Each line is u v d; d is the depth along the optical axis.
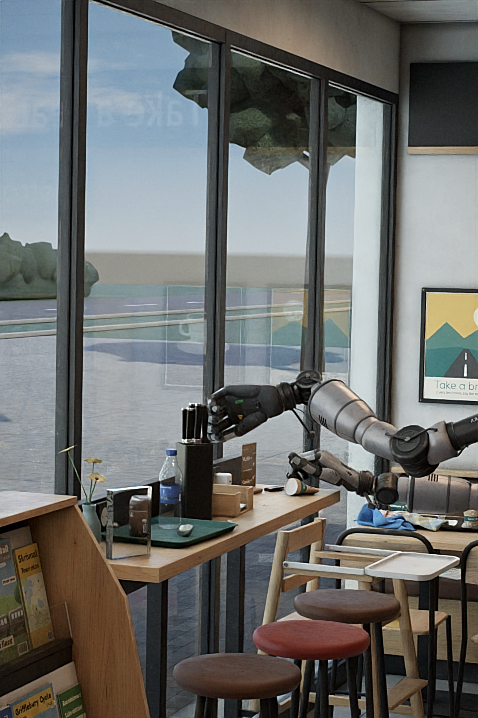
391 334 7.610
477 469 7.525
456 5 6.968
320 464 5.460
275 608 5.767
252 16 5.715
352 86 6.874
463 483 5.455
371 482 5.491
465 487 5.443
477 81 7.415
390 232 7.560
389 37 7.377
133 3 4.784
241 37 5.625
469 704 6.782
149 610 4.948
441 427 4.592
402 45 7.546
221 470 5.409
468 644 7.127
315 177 6.550
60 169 4.506
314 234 6.564
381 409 7.618
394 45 7.461
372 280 7.654
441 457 4.598
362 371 7.693
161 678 4.954
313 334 6.581
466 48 7.443
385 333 7.588
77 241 4.503
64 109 4.493
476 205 7.464
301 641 4.647
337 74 6.671
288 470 5.517
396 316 7.622
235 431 4.983
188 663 4.367
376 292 7.650
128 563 4.152
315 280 6.567
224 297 5.572
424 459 4.599
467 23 7.435
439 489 5.434
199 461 4.819
